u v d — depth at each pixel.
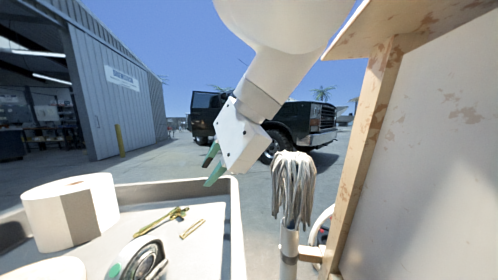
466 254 0.117
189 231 0.283
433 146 0.141
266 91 0.165
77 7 3.215
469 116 0.116
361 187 0.252
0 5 3.267
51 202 0.230
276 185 0.378
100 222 0.279
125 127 4.396
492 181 0.103
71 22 2.951
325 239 0.969
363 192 0.247
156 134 6.513
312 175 0.343
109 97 3.846
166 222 0.310
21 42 3.977
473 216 0.113
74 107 4.981
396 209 0.182
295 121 2.374
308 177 0.318
